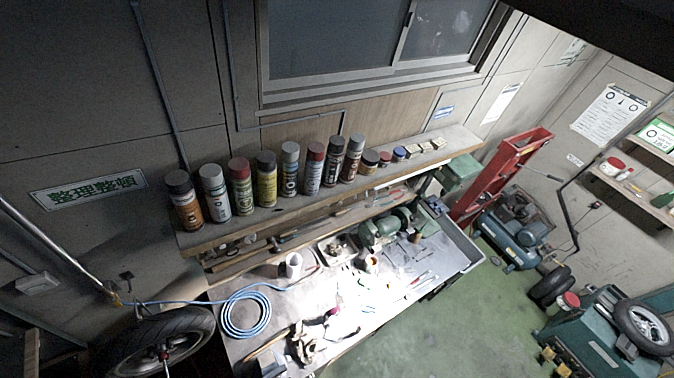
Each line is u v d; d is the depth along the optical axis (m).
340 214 1.621
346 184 1.215
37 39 0.531
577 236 2.692
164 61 0.669
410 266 1.892
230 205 1.033
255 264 1.343
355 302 1.656
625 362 2.042
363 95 1.116
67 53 0.568
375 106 1.211
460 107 1.632
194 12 0.632
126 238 0.990
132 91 0.677
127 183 0.838
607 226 2.494
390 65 1.162
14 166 0.657
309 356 1.399
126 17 0.577
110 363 1.039
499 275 3.001
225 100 0.819
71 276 0.978
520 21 1.330
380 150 1.418
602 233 2.541
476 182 2.250
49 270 0.912
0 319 0.945
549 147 2.690
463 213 2.443
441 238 2.101
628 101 2.145
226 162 0.989
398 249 1.964
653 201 2.132
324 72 1.015
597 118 2.328
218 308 1.498
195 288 1.478
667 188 2.112
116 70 0.631
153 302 1.285
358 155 1.095
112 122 0.702
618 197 2.369
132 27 0.593
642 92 2.071
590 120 2.370
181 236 0.919
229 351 1.381
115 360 1.039
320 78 1.010
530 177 2.921
